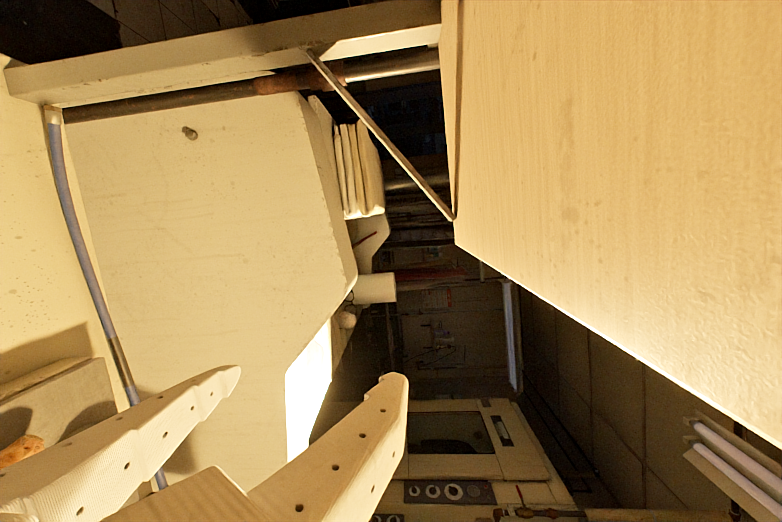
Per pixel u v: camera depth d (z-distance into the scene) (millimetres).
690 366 54
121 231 465
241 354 473
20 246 304
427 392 4215
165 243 460
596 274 79
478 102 171
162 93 363
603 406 2508
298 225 433
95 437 71
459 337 4420
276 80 344
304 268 442
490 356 4413
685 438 1280
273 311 457
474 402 2382
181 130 432
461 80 206
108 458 68
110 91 317
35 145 326
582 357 2742
